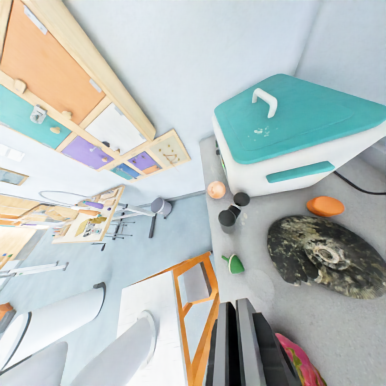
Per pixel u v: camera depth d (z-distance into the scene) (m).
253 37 0.338
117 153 0.560
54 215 1.318
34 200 1.476
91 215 1.056
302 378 0.128
